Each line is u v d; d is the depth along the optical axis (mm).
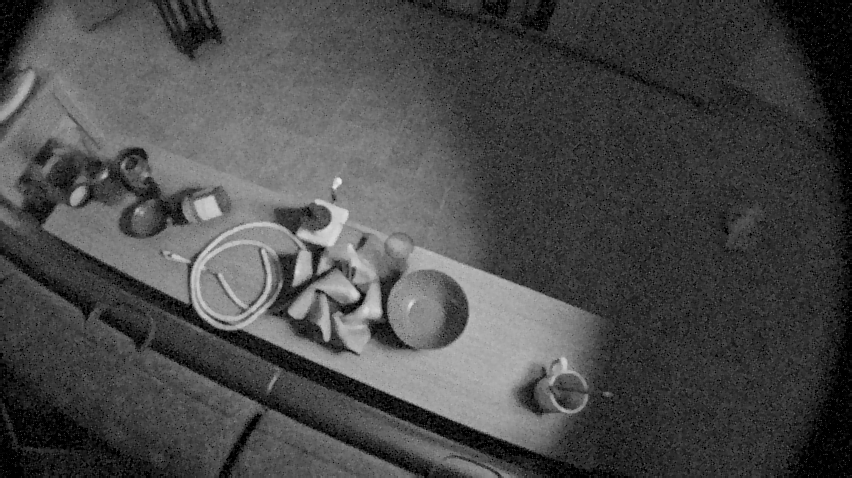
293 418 646
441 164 1830
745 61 2089
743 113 2142
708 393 1460
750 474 1328
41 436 826
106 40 2094
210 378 657
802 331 1587
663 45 1885
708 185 1886
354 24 2203
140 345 594
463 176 1809
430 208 1730
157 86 1946
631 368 1490
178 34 1866
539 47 2215
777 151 2040
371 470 527
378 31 2187
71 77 1965
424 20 2250
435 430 1367
